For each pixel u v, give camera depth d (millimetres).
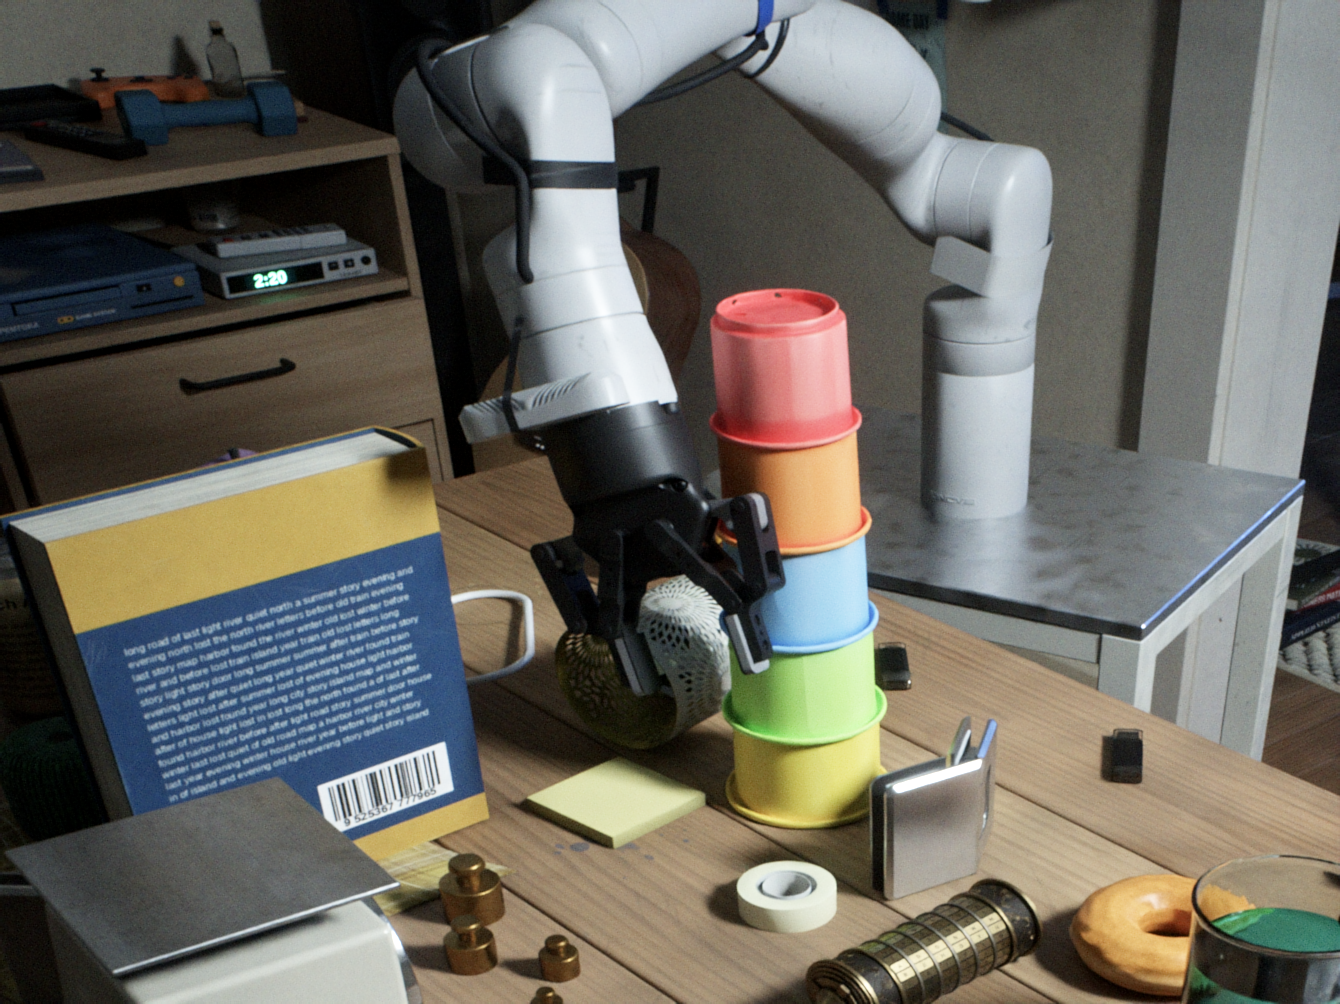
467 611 1519
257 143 2720
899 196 1596
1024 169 1603
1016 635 1680
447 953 1125
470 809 1254
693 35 1154
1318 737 2805
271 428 2829
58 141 2667
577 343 1055
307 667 1122
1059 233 2469
